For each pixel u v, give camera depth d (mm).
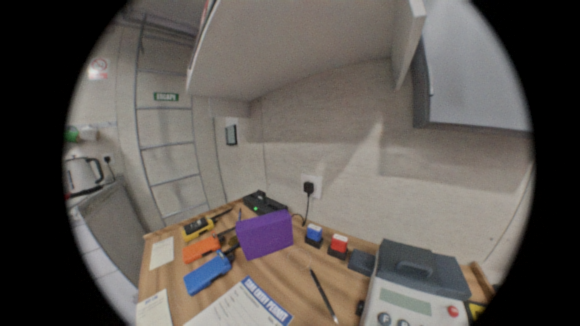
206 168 1016
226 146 878
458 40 63
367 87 250
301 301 169
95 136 251
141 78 438
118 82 318
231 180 946
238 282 201
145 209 568
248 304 155
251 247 263
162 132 659
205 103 912
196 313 111
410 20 55
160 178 676
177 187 796
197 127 897
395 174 252
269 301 166
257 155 602
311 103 360
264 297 174
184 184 848
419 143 206
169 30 432
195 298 139
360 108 275
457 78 84
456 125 108
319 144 374
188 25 506
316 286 198
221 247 297
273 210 448
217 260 233
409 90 193
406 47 86
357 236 345
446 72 91
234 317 125
